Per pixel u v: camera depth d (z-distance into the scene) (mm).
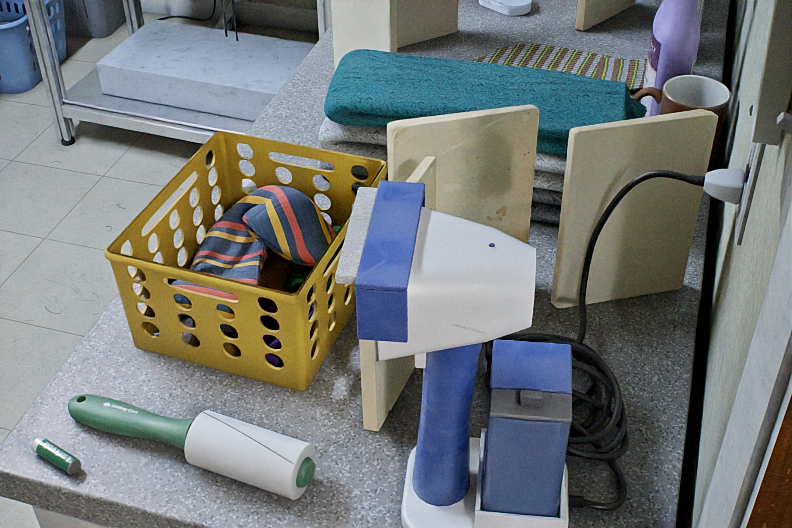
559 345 770
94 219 2703
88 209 2740
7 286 2488
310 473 834
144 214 965
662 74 1239
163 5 3680
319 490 850
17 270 2537
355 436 897
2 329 2364
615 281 1020
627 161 928
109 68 2866
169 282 1035
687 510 900
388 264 646
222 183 1105
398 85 1148
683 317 1014
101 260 2564
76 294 2461
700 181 865
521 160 961
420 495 817
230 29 3564
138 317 958
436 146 927
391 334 654
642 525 817
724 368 806
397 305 638
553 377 744
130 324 970
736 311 793
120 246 935
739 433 538
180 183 1019
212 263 1017
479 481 805
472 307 657
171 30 3030
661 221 983
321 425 907
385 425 907
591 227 968
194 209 1056
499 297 658
